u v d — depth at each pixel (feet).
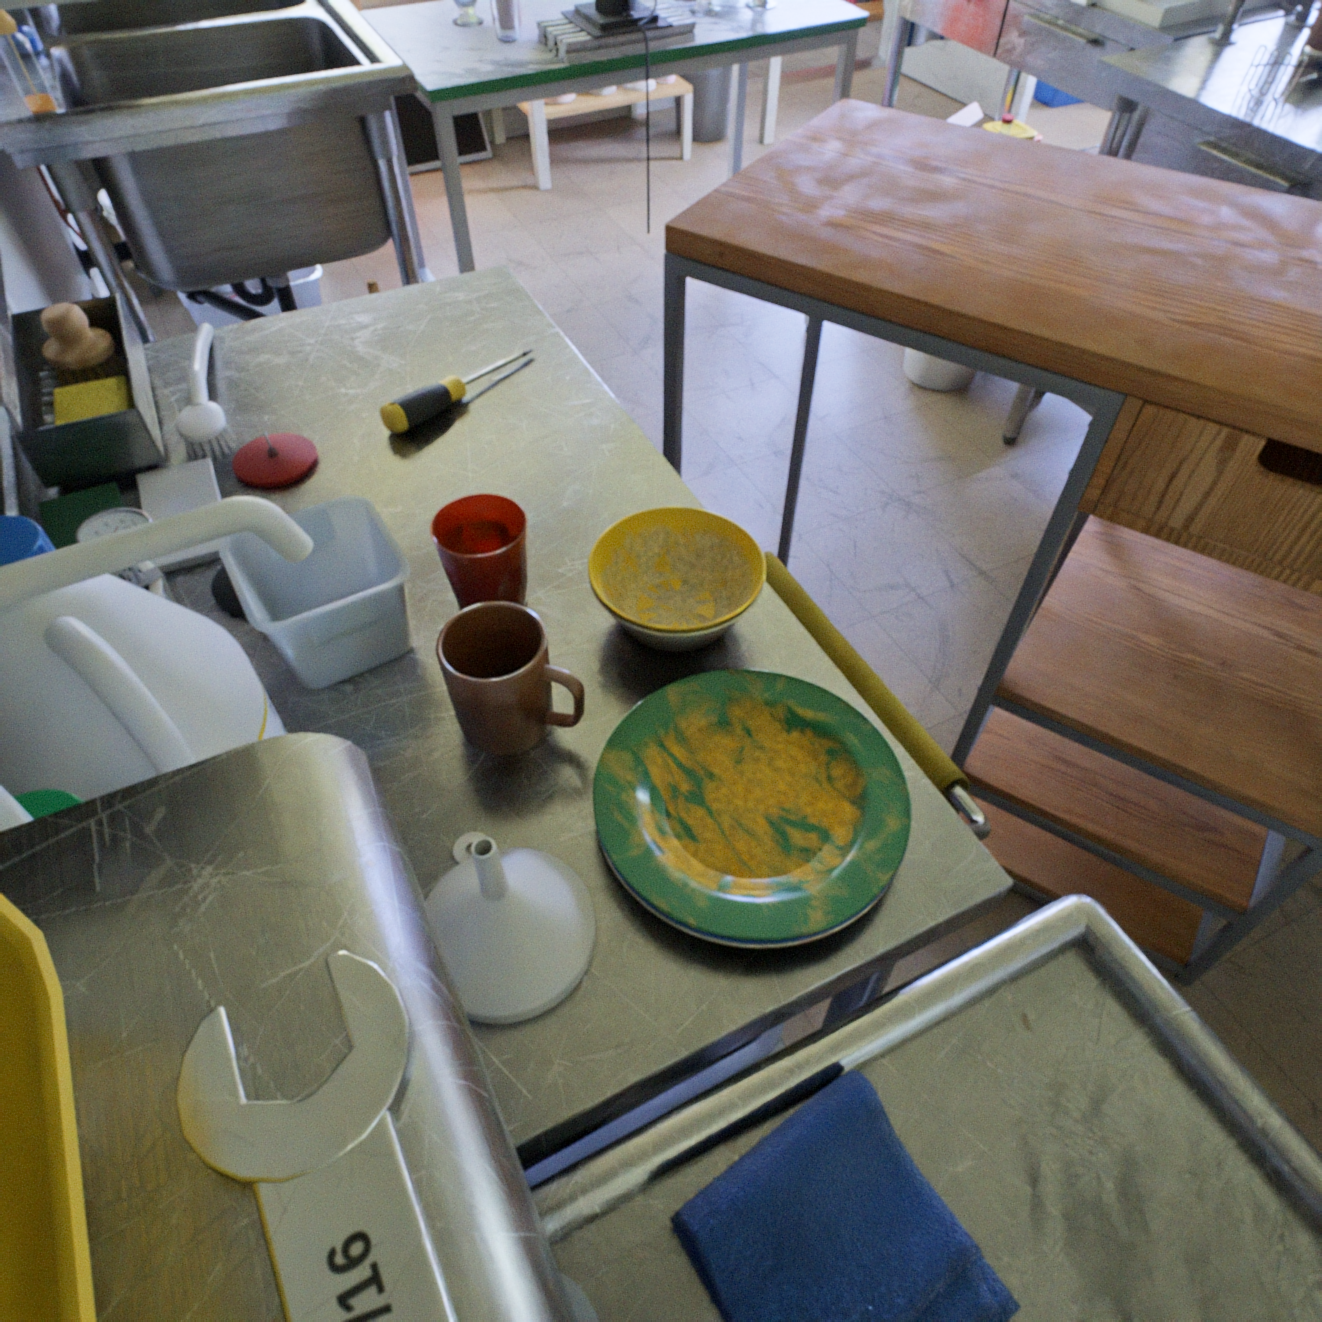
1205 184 4.008
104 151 5.135
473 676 2.463
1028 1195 1.817
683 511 2.730
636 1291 1.712
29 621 1.499
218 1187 0.417
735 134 9.267
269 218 5.789
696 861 2.153
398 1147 0.413
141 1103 0.439
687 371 8.894
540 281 10.003
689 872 2.118
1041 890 5.212
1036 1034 2.015
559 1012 1.973
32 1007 0.377
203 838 0.531
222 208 5.638
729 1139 1.857
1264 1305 1.709
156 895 0.508
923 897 2.150
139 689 1.501
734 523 2.682
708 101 12.042
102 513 2.094
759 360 9.025
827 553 7.246
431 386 3.326
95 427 2.950
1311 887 5.421
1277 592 4.779
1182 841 4.658
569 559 2.882
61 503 2.988
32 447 2.913
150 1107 0.438
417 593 2.782
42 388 3.378
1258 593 4.774
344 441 3.266
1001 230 3.731
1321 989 5.033
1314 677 4.413
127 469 3.085
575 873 2.133
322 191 5.820
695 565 2.778
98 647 1.470
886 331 3.524
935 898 2.148
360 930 0.503
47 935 0.493
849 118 4.482
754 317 9.545
